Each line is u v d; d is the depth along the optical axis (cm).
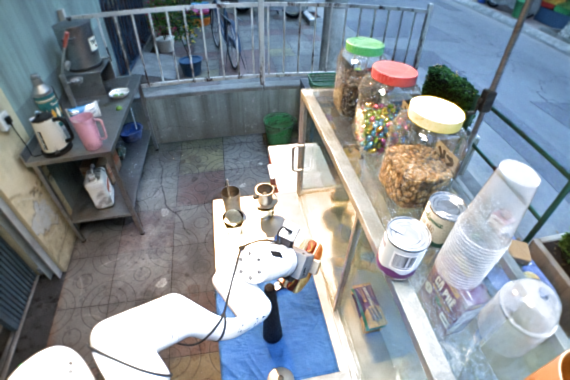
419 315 50.8
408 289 54.1
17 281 173.7
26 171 165.6
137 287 195.6
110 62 227.4
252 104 296.7
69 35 185.2
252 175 275.6
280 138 294.2
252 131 318.2
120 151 242.9
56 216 194.2
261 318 62.7
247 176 274.4
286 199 134.7
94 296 188.5
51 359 43.1
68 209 211.0
